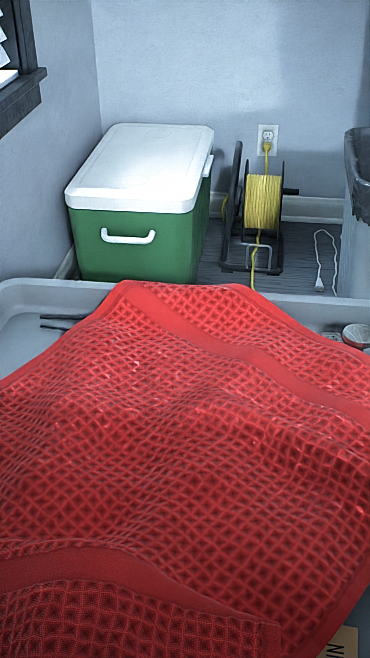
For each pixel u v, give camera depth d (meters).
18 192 1.575
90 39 2.060
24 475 0.427
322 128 2.167
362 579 0.375
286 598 0.358
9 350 0.586
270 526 0.394
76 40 1.920
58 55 1.776
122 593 0.332
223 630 0.343
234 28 2.018
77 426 0.470
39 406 0.502
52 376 0.543
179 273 1.844
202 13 2.005
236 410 0.470
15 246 1.583
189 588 0.354
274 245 2.216
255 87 2.119
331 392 0.506
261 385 0.516
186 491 0.418
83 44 1.992
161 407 0.503
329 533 0.389
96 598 0.326
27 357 0.577
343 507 0.406
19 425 0.493
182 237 1.771
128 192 1.716
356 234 1.352
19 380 0.547
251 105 2.157
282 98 2.128
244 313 0.592
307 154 2.229
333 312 0.593
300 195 2.323
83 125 2.063
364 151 1.555
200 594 0.353
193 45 2.067
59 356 0.565
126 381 0.534
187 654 0.329
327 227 2.322
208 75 2.118
